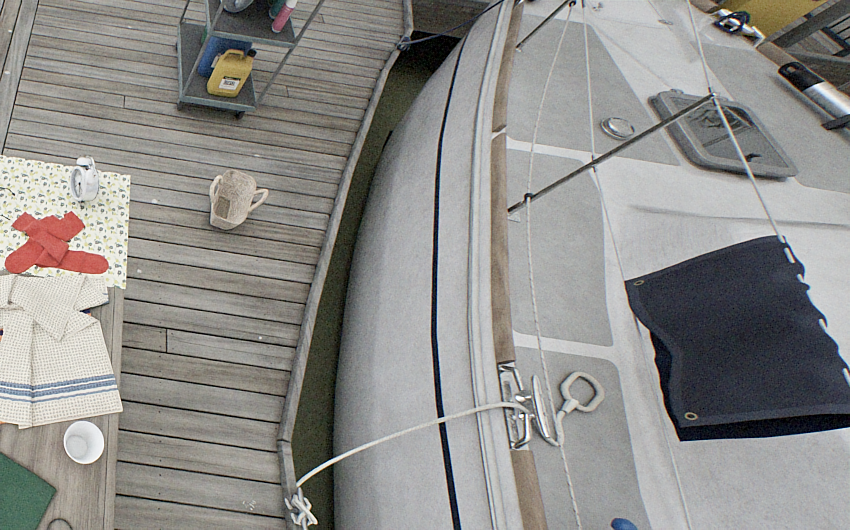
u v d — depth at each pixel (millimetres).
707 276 1142
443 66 3068
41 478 954
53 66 3004
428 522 1587
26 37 3132
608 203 1910
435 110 2727
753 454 1253
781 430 974
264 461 1867
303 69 3235
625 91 2262
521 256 1739
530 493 1302
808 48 4071
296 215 2548
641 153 2067
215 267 2323
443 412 1658
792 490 1177
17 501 930
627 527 1137
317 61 3299
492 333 1588
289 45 2343
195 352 2081
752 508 1223
